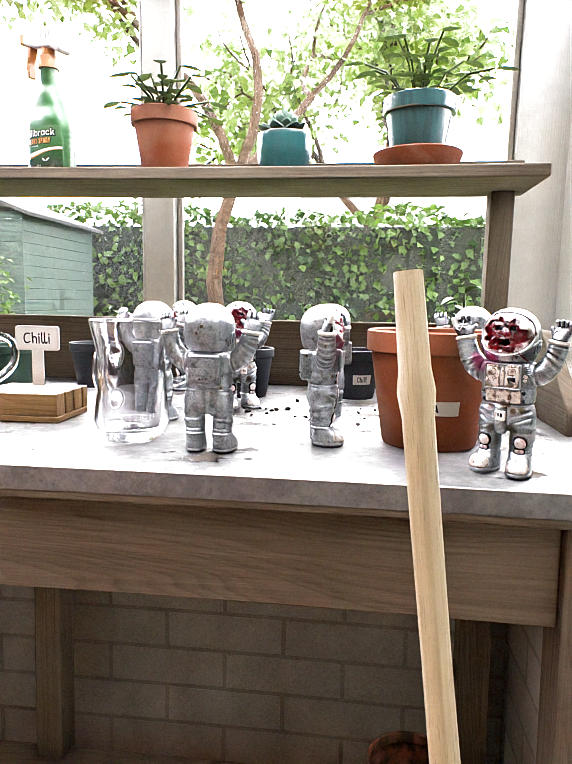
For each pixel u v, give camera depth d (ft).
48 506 1.937
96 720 4.154
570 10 3.372
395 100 2.927
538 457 1.976
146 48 3.666
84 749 3.869
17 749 3.869
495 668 3.780
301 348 3.488
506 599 1.795
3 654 4.182
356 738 3.944
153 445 2.040
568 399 2.322
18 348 2.567
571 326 1.637
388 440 2.101
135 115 3.061
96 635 4.083
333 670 3.910
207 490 1.724
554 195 3.487
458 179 2.871
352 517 1.822
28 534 1.957
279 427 2.362
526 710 3.284
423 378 0.621
